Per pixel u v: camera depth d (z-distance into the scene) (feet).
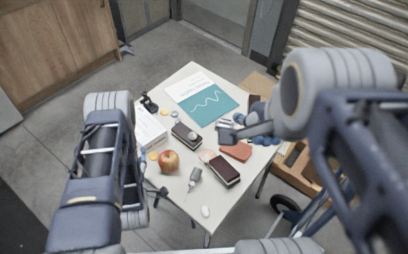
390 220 0.457
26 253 4.805
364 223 0.480
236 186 3.163
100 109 1.858
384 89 0.624
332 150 0.646
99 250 1.183
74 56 6.806
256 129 0.972
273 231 5.314
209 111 3.818
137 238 5.080
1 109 5.898
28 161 5.925
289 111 0.754
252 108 1.291
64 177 5.745
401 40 5.599
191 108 3.833
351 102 0.585
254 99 3.864
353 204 5.767
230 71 8.180
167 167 3.088
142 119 3.439
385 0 5.384
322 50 0.709
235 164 3.344
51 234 1.206
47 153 6.076
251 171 3.297
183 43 8.906
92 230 1.222
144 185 2.719
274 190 5.854
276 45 7.438
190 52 8.634
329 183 0.597
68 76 7.214
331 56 0.688
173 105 3.884
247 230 5.295
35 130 6.438
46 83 6.576
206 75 4.322
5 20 5.212
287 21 6.820
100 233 1.218
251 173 3.280
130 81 7.657
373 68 0.676
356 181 0.545
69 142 6.289
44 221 5.167
